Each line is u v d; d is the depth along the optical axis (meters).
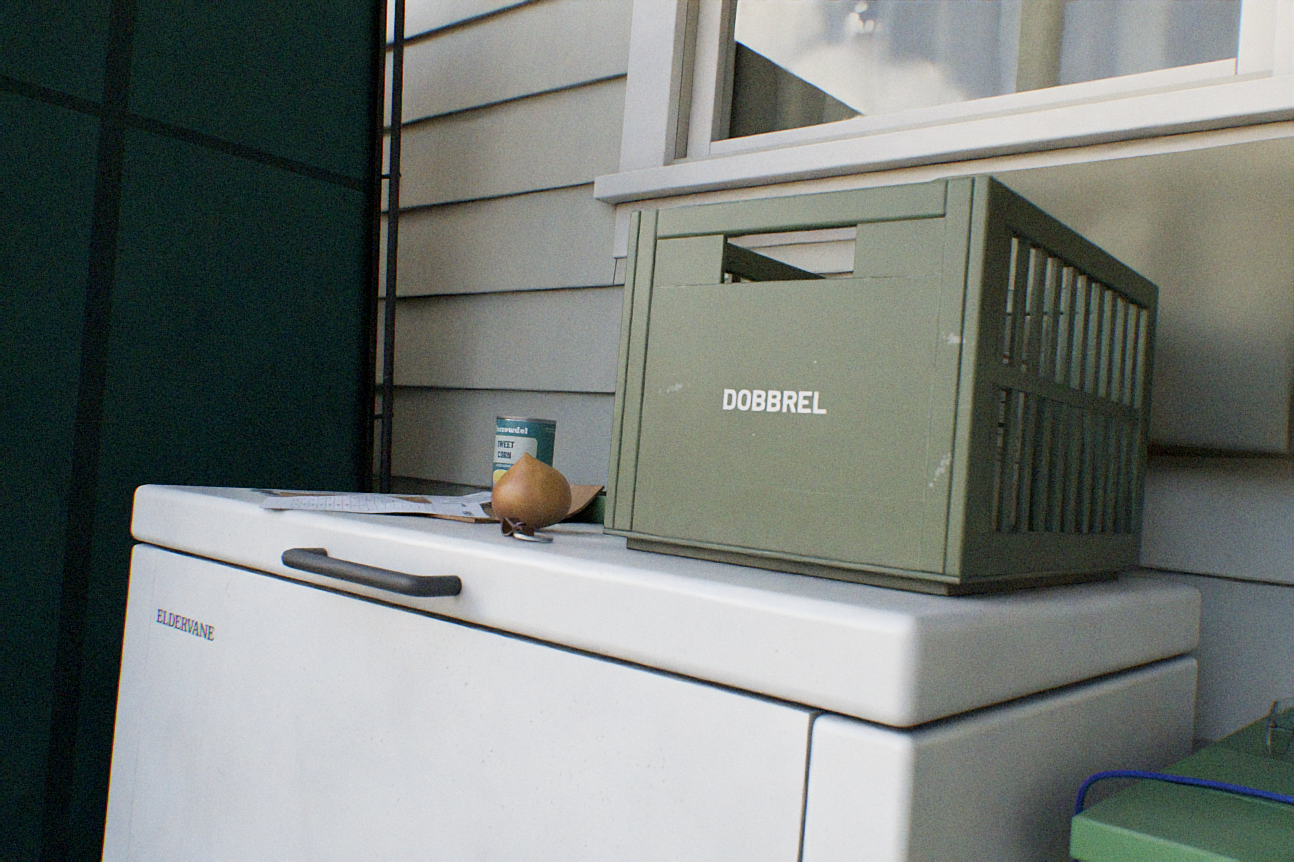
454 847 0.815
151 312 1.455
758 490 0.786
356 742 0.904
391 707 0.877
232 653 1.042
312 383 1.636
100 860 1.406
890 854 0.588
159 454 1.463
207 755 1.057
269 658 0.999
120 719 1.182
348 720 0.913
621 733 0.718
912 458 0.714
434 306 1.972
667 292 0.852
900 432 0.721
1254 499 1.086
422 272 1.991
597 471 1.668
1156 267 1.069
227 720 1.038
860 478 0.736
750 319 0.802
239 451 1.549
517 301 1.828
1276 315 1.002
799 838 0.626
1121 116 1.158
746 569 0.781
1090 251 0.849
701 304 0.831
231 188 1.539
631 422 0.863
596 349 1.692
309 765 0.945
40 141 1.350
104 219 1.409
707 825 0.667
